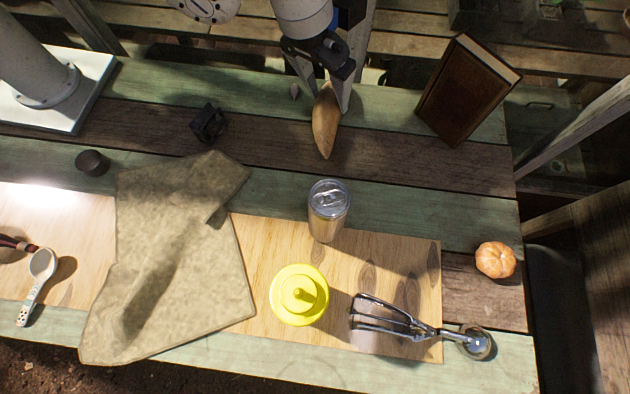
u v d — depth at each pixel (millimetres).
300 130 577
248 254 487
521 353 441
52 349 1143
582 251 806
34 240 492
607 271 727
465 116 494
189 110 592
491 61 420
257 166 554
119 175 535
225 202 510
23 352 1142
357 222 512
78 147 560
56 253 485
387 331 421
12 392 1094
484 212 520
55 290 464
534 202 1130
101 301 455
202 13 300
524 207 1186
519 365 435
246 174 537
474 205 525
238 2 304
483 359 438
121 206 511
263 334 444
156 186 527
